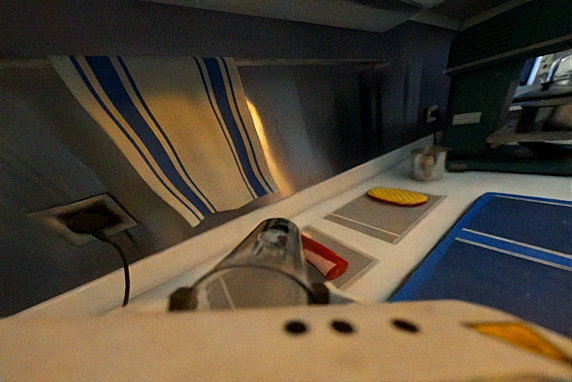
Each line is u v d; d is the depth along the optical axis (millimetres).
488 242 286
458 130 577
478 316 66
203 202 321
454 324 61
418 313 68
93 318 62
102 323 59
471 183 497
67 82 196
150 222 323
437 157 503
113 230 283
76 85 201
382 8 365
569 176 439
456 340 53
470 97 518
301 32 374
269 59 311
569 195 373
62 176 246
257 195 383
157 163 261
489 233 303
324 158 525
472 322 62
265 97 373
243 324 59
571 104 392
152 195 312
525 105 509
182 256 363
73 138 242
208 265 382
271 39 345
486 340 53
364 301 90
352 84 500
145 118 241
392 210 446
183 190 295
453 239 306
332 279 282
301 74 403
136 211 306
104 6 224
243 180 348
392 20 442
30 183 233
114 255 307
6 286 248
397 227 382
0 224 229
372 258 315
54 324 58
